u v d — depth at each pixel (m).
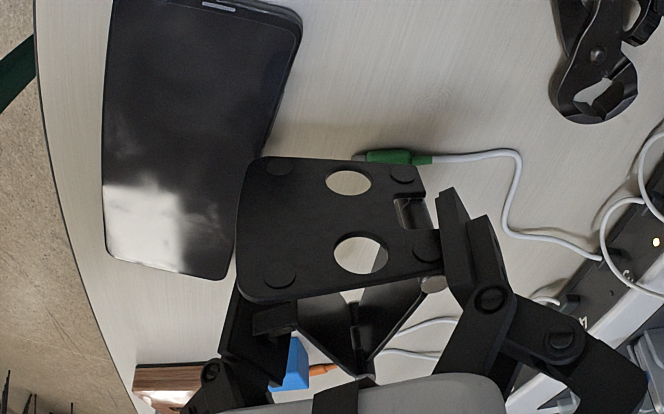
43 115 0.166
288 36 0.146
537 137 0.193
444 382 0.086
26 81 0.315
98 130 0.176
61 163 0.186
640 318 0.239
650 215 0.203
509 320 0.097
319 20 0.151
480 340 0.095
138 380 0.324
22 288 1.720
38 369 2.430
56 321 1.929
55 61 0.148
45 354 2.234
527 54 0.162
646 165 0.208
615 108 0.165
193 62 0.149
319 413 0.096
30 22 0.880
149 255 0.224
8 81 0.282
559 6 0.139
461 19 0.152
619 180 0.216
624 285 0.223
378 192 0.146
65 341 2.085
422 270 0.122
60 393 2.746
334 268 0.122
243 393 0.144
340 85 0.172
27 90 1.027
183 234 0.214
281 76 0.157
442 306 0.289
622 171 0.211
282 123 0.183
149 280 0.253
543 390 0.307
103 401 2.771
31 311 1.868
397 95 0.176
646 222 0.211
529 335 0.093
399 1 0.147
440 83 0.172
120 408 2.857
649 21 0.126
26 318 1.922
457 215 0.124
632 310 0.228
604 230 0.247
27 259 1.567
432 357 0.332
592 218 0.238
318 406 0.098
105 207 0.197
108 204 0.196
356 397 0.094
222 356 0.153
